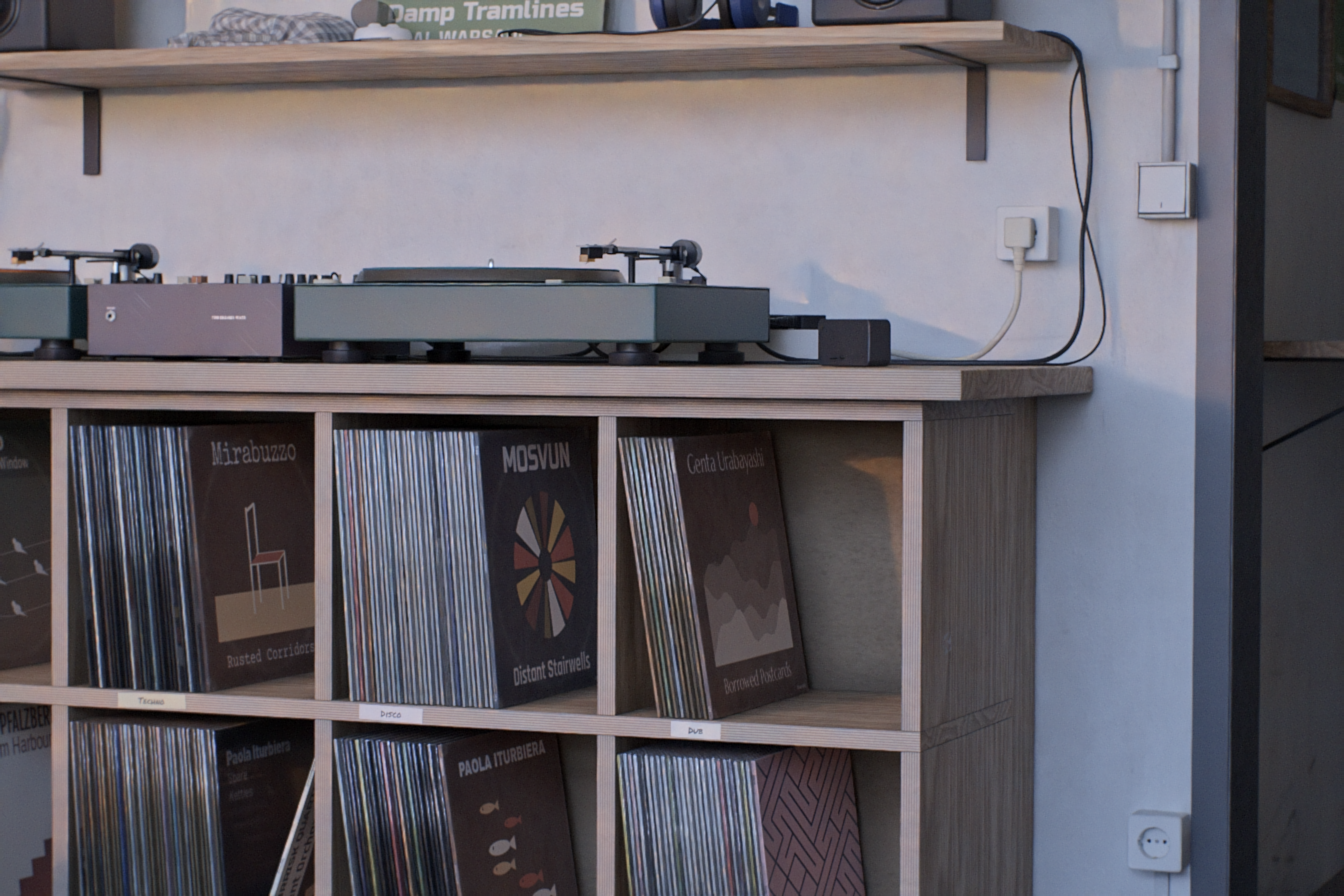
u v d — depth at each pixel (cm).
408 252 426.8
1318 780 494.5
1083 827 394.9
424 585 370.5
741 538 373.6
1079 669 394.5
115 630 386.0
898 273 401.5
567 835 399.0
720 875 358.8
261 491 398.6
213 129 437.2
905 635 348.6
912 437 347.6
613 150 415.3
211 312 376.4
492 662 367.5
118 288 381.0
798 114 405.8
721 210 410.1
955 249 398.7
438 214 425.0
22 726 411.2
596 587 395.4
